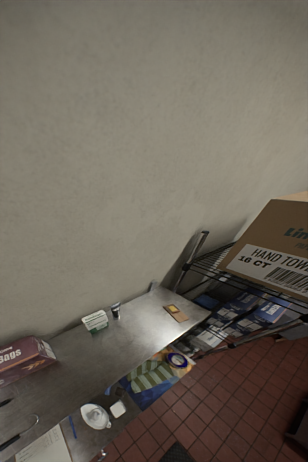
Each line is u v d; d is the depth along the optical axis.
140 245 0.375
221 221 0.527
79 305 0.424
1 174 0.158
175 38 0.154
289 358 1.759
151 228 0.351
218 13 0.158
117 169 0.216
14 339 0.376
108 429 0.721
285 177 0.549
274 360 1.744
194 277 0.875
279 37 0.206
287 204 0.329
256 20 0.179
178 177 0.286
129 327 0.477
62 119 0.153
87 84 0.145
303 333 1.618
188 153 0.260
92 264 0.331
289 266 0.386
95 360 0.396
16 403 0.326
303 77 0.274
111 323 0.490
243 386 1.544
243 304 0.577
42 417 0.307
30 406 0.321
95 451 0.665
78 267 0.315
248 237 0.417
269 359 1.754
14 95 0.128
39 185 0.181
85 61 0.135
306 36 0.224
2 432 0.290
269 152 0.385
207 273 0.978
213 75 0.196
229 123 0.261
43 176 0.177
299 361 1.730
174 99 0.192
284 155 0.435
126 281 0.470
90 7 0.118
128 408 0.783
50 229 0.227
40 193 0.188
